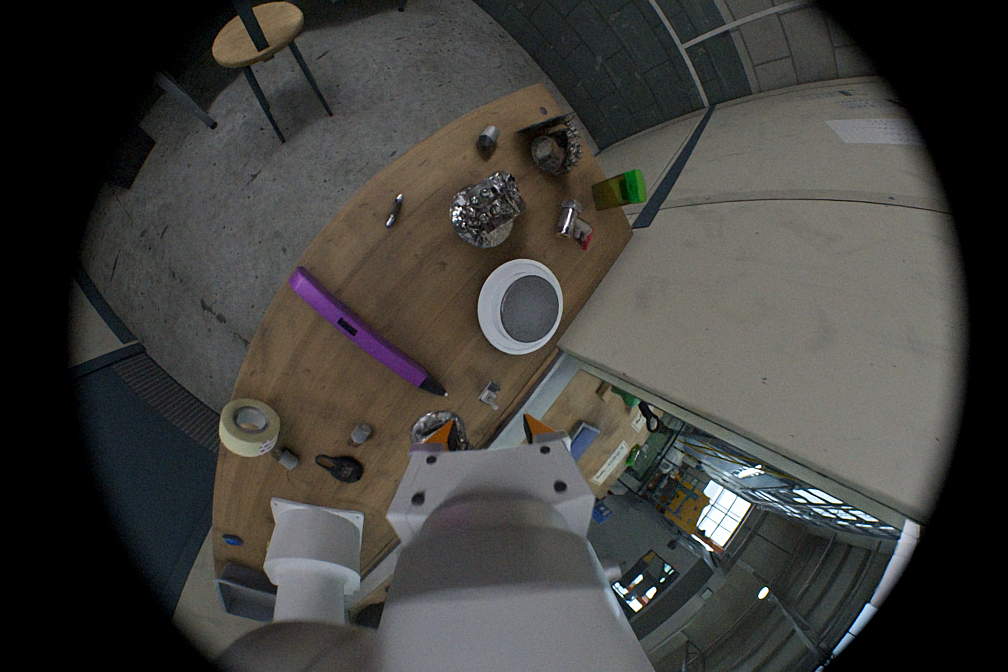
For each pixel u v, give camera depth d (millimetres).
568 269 253
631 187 193
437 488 79
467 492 78
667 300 196
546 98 170
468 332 210
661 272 223
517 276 195
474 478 87
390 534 217
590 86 822
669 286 204
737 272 148
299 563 85
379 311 163
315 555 101
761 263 130
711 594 613
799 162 109
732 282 148
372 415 178
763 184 156
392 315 169
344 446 167
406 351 183
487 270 203
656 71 523
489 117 153
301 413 139
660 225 274
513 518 54
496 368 238
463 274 193
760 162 171
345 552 132
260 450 89
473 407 236
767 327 107
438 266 179
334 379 153
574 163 179
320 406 149
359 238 138
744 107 292
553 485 80
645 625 751
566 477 85
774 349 96
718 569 822
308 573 84
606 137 1130
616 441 474
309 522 129
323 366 145
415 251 165
